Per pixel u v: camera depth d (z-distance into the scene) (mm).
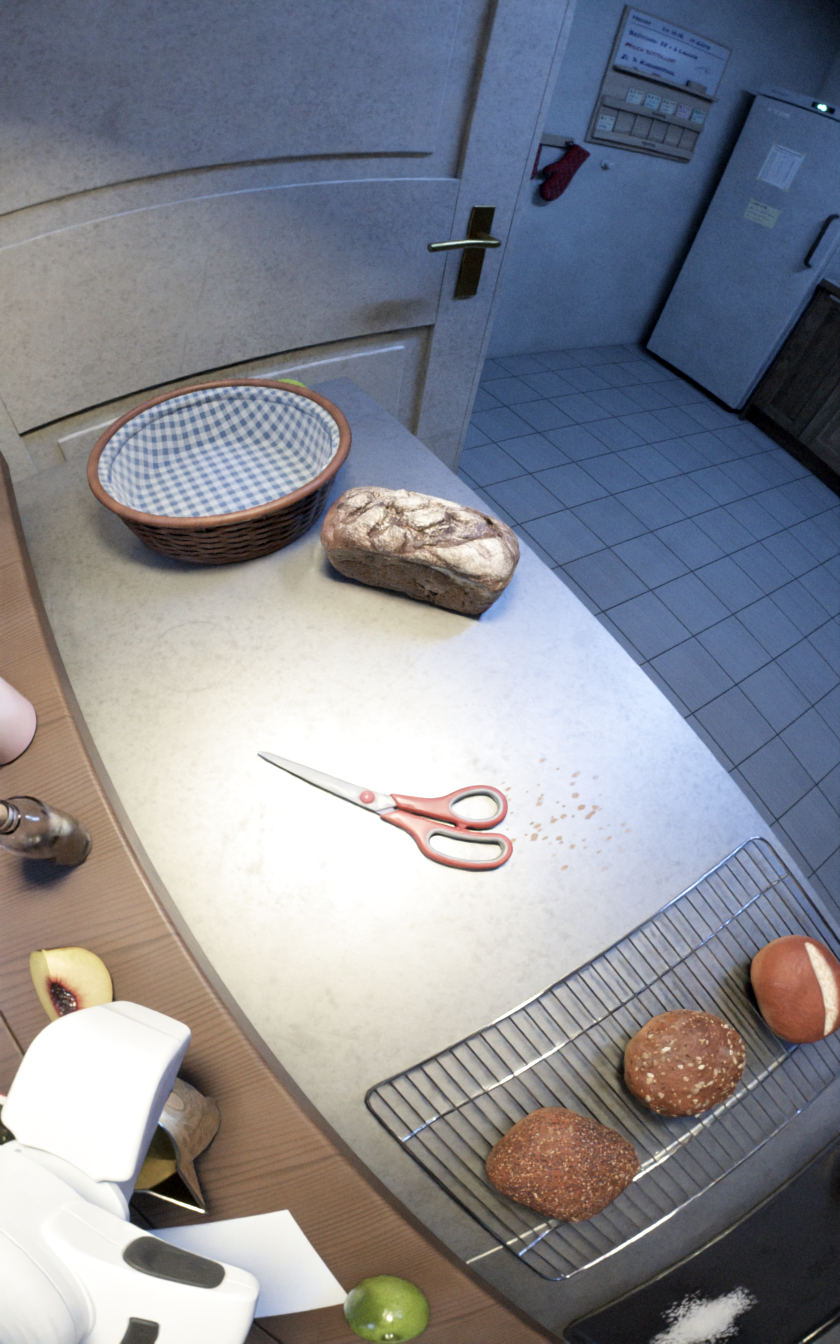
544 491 1879
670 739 520
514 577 585
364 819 457
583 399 2204
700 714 1542
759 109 1075
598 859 460
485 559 473
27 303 480
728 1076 319
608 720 521
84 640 500
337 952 406
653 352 2447
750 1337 210
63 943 312
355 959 405
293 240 590
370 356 868
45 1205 94
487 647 543
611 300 2198
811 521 2040
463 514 483
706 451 2148
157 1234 218
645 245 1909
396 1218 250
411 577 512
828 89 1001
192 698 487
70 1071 154
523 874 449
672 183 1574
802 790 1467
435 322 850
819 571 1900
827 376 1822
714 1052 328
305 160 481
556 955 420
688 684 1583
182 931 339
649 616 1679
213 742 471
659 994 410
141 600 527
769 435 2304
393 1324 167
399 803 454
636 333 2499
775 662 1664
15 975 295
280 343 753
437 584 511
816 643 1727
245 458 616
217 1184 248
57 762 368
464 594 515
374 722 496
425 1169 314
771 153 1220
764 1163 331
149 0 172
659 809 486
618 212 1679
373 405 700
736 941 418
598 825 474
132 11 179
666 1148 343
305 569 562
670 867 462
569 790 486
